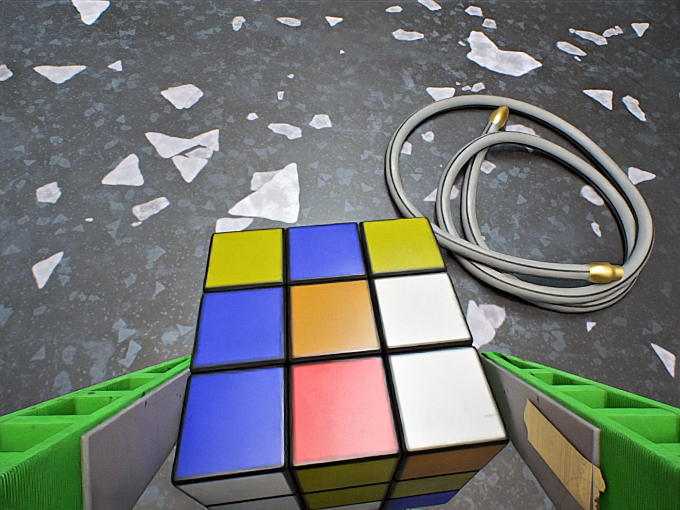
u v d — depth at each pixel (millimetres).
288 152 336
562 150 349
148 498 217
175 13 404
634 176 361
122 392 75
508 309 289
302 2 432
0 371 239
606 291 280
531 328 284
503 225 322
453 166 324
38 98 337
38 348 247
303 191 319
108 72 358
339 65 392
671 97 417
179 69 368
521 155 360
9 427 60
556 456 68
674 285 312
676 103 413
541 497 235
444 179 321
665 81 429
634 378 274
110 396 73
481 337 277
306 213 310
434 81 394
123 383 84
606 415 61
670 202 351
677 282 313
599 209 339
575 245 320
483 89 396
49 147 315
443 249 307
